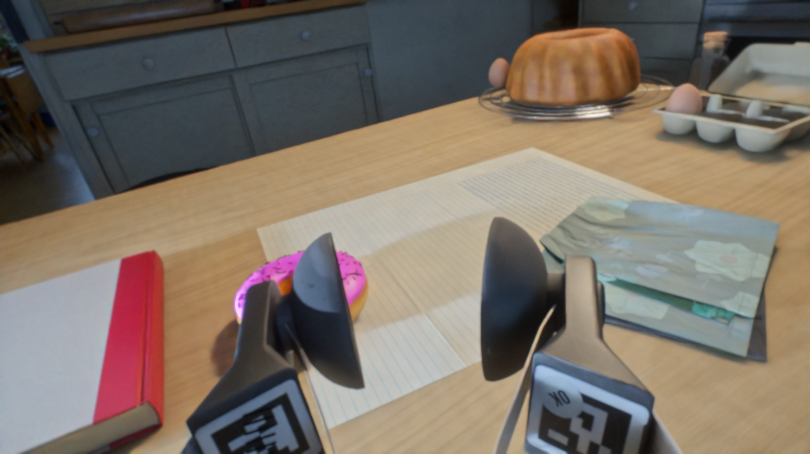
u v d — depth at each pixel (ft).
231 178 2.257
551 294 0.331
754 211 1.376
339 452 0.832
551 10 8.237
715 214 1.274
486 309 0.302
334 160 2.300
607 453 0.249
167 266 1.539
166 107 4.857
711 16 5.449
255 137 5.335
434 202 1.714
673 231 1.283
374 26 6.868
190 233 1.749
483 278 0.306
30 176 12.057
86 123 4.550
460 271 1.292
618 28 6.781
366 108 5.877
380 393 0.940
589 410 0.248
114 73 4.393
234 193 2.068
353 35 5.371
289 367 0.271
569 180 1.735
